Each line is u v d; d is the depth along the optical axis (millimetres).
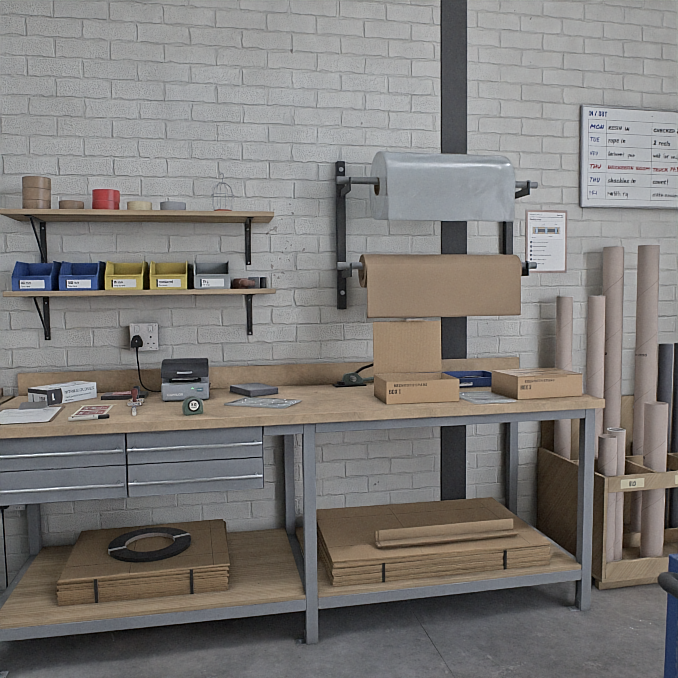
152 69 2779
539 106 3146
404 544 2541
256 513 3014
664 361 3191
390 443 3120
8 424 2127
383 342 2648
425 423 2392
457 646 2341
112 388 2825
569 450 3165
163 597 2337
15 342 2750
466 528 2634
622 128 3222
